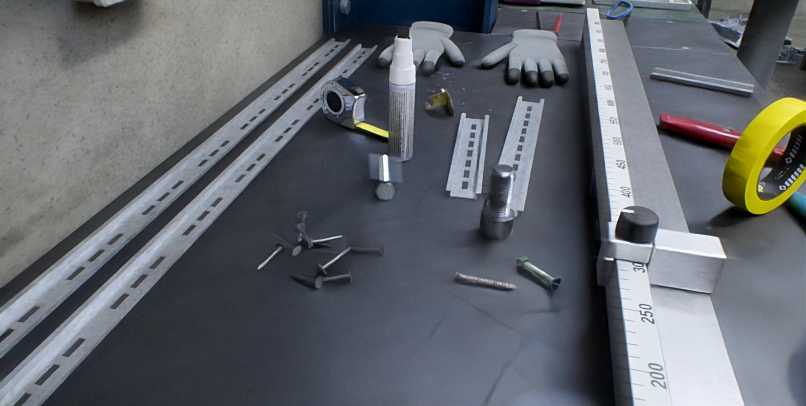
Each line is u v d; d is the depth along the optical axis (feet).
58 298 1.447
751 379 1.304
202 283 1.545
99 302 1.465
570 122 2.496
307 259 1.643
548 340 1.393
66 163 1.728
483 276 1.594
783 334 1.427
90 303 1.434
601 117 2.013
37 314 1.397
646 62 3.215
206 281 1.552
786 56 12.869
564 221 1.836
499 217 1.719
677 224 1.548
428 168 2.117
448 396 1.246
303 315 1.449
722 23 14.295
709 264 1.268
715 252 1.265
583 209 1.899
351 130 2.382
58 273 1.561
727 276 1.616
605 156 1.760
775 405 1.244
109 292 1.497
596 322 1.449
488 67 3.051
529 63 2.953
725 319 1.468
